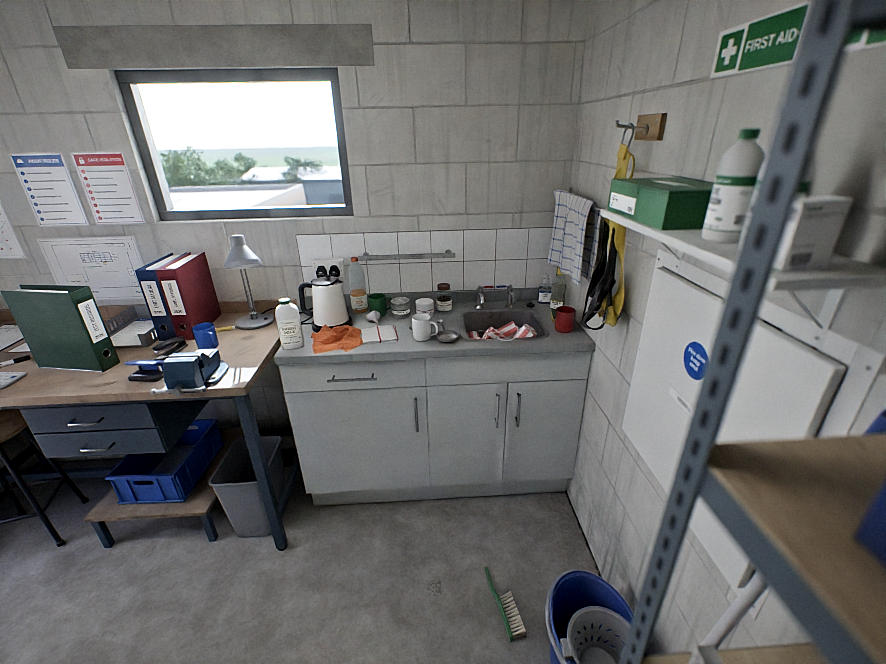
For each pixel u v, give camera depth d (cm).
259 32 161.4
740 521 39.0
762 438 83.4
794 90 31.3
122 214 186.7
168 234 191.8
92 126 171.8
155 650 151.7
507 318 203.1
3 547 191.5
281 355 164.7
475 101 175.9
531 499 211.3
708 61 97.9
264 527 191.4
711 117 97.6
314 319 183.4
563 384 179.5
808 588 32.1
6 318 202.1
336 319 181.3
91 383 149.7
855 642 28.7
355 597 167.9
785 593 34.3
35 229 187.6
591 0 161.1
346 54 166.1
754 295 35.9
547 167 188.9
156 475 180.4
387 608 163.8
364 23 162.3
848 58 66.1
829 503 38.8
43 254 192.1
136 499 186.6
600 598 147.7
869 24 30.3
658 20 117.3
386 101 174.0
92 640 155.2
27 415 150.8
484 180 189.7
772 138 33.5
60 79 164.3
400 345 170.8
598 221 154.3
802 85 30.6
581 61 171.9
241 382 148.5
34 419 151.6
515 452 194.3
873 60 62.5
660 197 87.0
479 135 181.6
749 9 85.3
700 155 102.0
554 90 175.9
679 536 48.4
